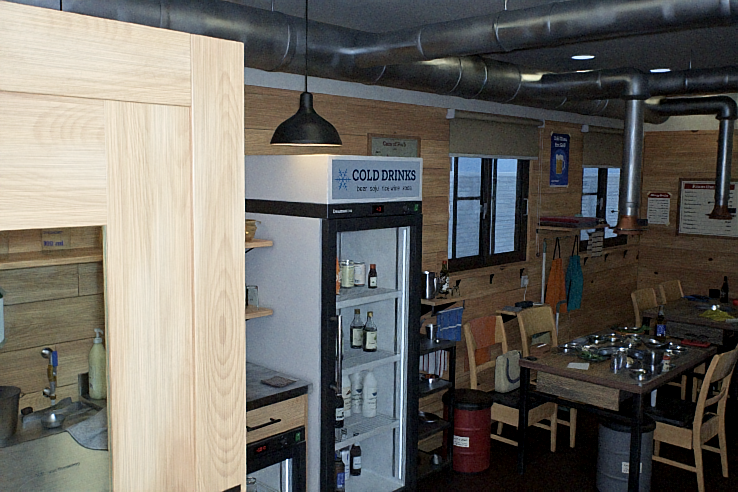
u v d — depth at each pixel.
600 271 6.314
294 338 3.146
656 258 6.777
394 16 3.479
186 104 1.163
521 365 4.172
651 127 6.728
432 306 4.242
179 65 1.147
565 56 4.623
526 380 4.175
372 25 3.704
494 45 2.792
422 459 4.122
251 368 3.290
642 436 3.871
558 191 5.638
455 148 4.566
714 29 3.695
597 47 4.273
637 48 4.290
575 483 4.146
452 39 2.898
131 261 1.123
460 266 4.853
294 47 3.038
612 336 4.686
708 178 6.375
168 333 1.184
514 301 5.290
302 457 3.091
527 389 4.192
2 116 0.963
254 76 3.391
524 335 4.903
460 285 4.767
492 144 4.870
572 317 5.994
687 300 6.182
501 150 4.958
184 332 1.207
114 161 1.088
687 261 6.578
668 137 6.622
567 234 5.767
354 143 3.919
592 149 5.963
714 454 4.600
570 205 5.803
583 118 5.848
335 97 3.769
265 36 2.921
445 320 4.328
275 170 3.158
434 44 2.968
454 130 4.542
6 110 0.966
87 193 1.060
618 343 4.598
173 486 1.216
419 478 3.887
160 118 1.140
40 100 0.998
